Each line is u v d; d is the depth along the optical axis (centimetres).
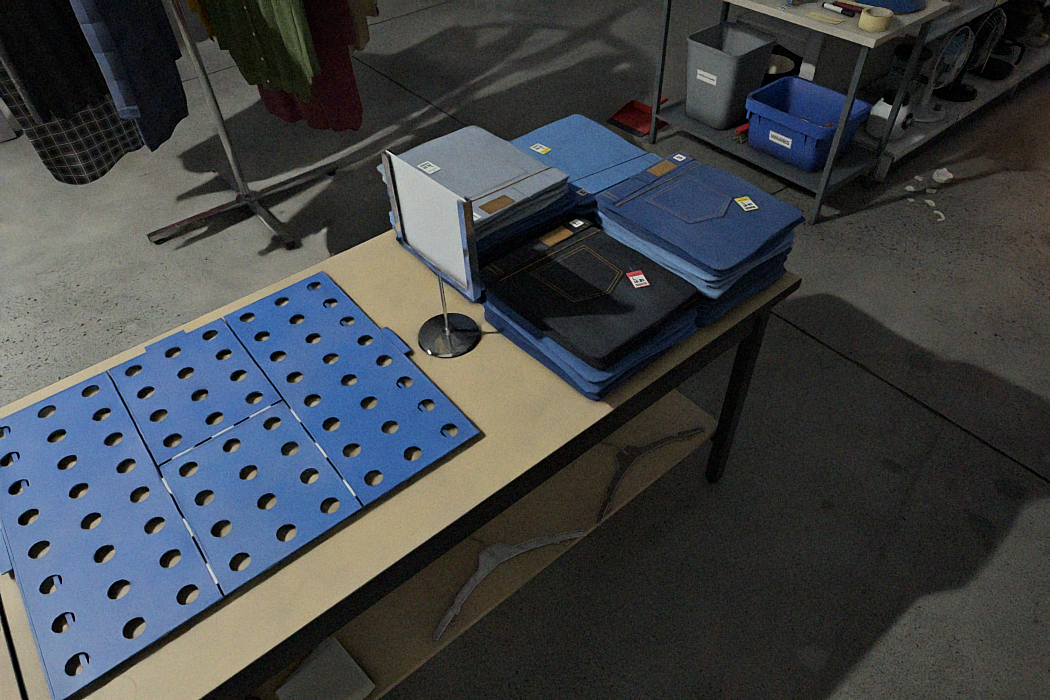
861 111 278.8
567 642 169.5
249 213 307.9
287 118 270.1
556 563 184.3
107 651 94.4
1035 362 230.2
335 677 143.1
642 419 191.5
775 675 162.5
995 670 161.8
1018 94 365.9
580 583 180.2
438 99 382.7
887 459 204.6
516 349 135.1
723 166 323.8
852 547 185.0
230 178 320.7
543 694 161.1
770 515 192.6
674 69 400.9
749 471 203.1
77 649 94.8
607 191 144.5
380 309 144.8
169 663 94.3
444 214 113.8
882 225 287.1
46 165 239.7
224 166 337.9
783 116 279.8
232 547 105.1
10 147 358.4
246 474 116.1
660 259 137.1
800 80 301.6
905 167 318.3
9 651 96.1
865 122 316.2
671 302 125.4
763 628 170.4
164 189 324.5
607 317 122.7
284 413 123.7
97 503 111.4
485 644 169.7
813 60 305.3
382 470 114.3
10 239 299.3
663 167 150.5
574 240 139.5
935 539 185.9
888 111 299.1
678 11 465.6
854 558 182.8
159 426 122.5
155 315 260.8
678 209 139.0
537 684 162.7
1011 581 177.0
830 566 181.4
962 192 302.5
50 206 317.1
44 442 120.7
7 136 361.8
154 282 275.0
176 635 97.0
